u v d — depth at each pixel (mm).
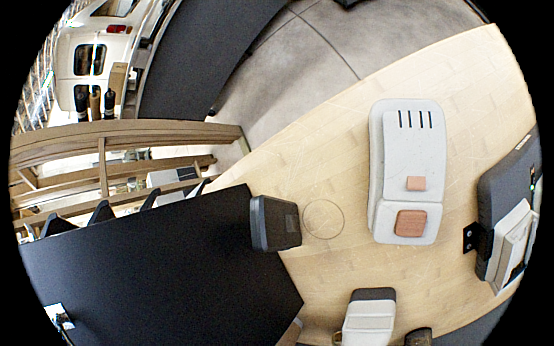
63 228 59
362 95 150
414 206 86
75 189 581
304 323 254
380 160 109
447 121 96
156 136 810
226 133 1310
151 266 106
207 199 194
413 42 540
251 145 1480
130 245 98
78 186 597
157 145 956
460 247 90
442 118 65
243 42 1049
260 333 147
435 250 115
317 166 197
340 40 850
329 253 204
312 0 833
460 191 94
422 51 89
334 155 183
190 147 2169
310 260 223
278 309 191
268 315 174
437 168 73
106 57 860
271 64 1215
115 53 933
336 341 190
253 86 1362
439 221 73
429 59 88
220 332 115
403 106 90
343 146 175
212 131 1188
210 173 1938
